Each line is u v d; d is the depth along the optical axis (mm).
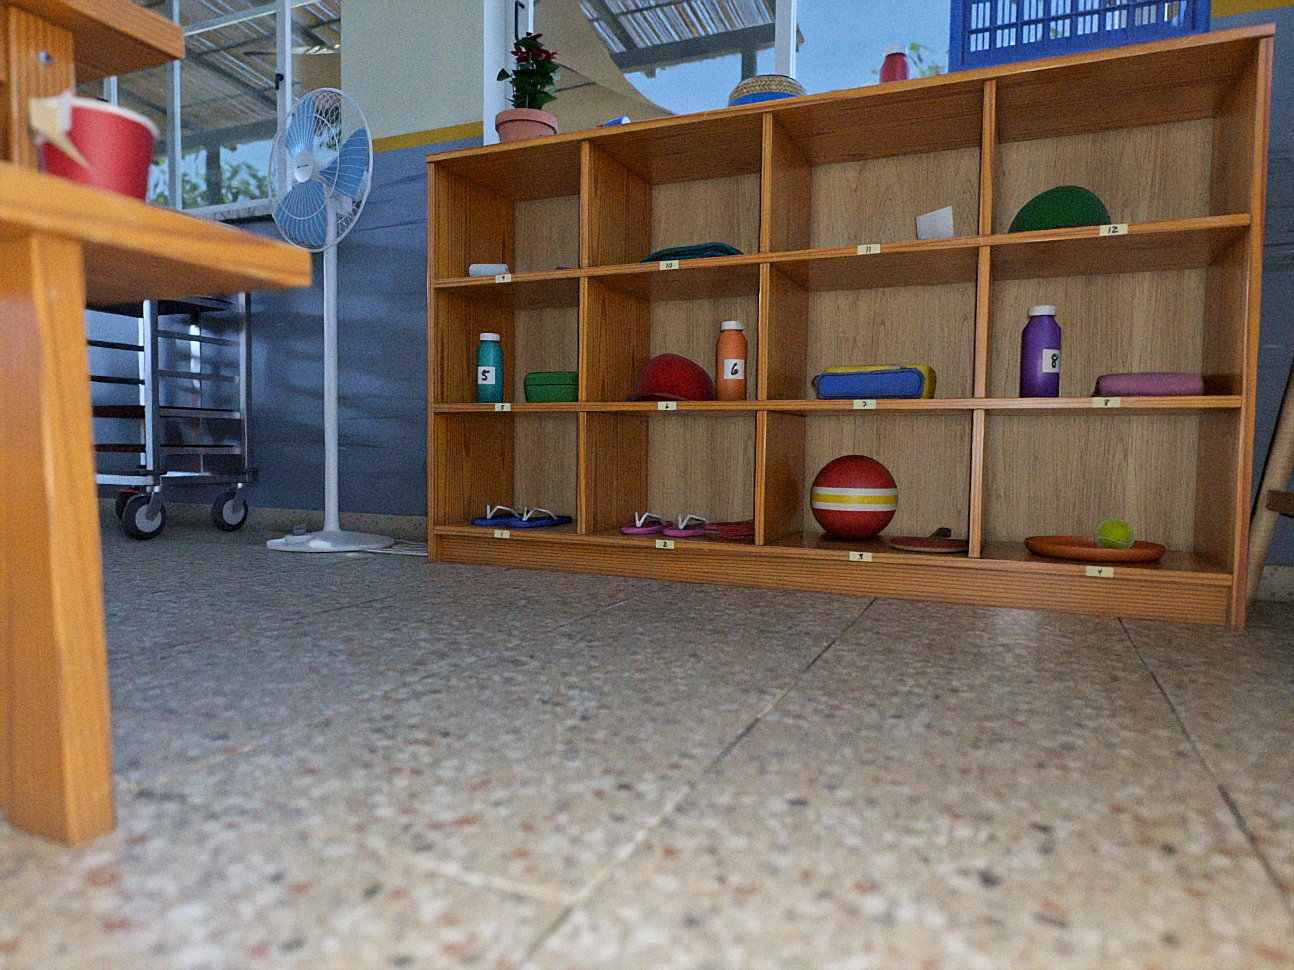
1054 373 1528
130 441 2946
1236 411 1373
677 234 2075
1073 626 1369
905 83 1517
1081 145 1718
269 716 867
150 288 768
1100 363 1721
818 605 1522
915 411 1630
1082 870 571
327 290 2265
